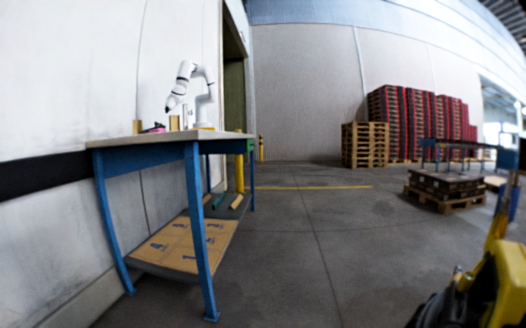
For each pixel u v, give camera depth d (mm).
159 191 1375
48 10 337
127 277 838
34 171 435
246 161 6748
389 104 4891
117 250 808
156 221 1310
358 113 6063
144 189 1197
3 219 279
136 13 927
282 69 6396
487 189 1426
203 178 2274
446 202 1322
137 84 1087
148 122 1239
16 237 322
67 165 602
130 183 1060
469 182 1193
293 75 6345
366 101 5888
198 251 673
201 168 2217
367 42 5506
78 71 625
